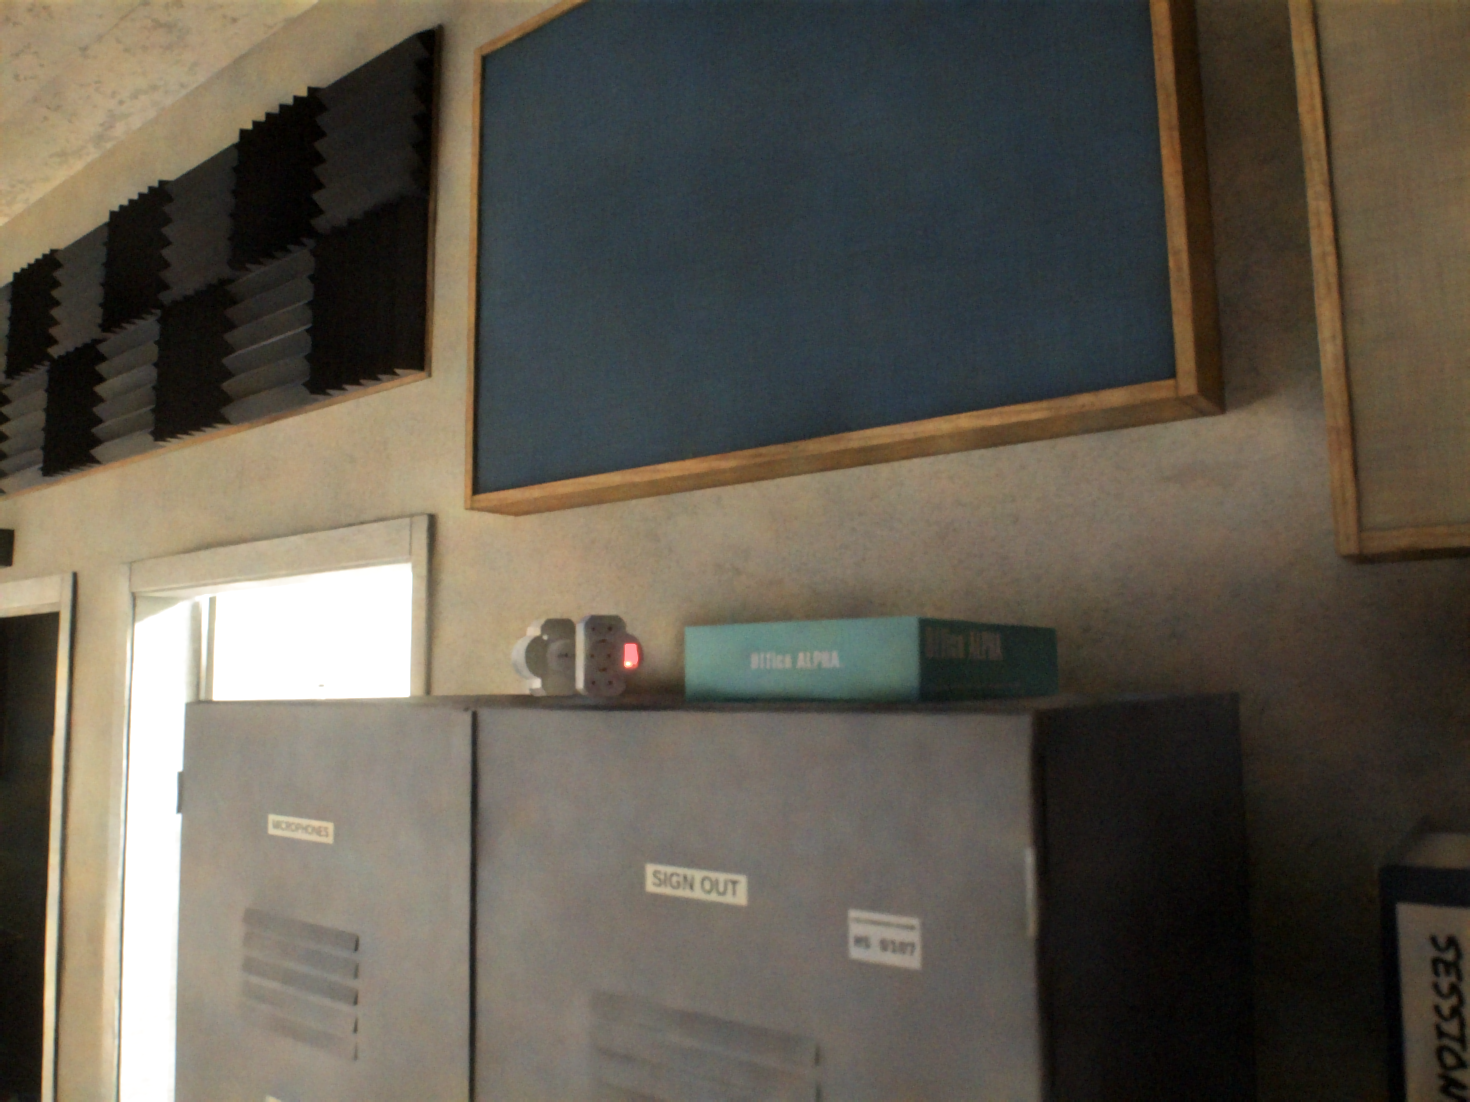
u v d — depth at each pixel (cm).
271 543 204.7
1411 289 87.3
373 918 98.8
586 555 155.4
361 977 99.2
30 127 259.4
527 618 161.9
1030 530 115.6
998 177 110.6
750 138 130.9
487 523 169.1
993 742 64.2
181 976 119.2
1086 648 111.0
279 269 205.9
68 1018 246.5
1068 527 113.1
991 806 63.9
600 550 153.8
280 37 222.1
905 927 66.6
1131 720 76.2
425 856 94.9
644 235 140.3
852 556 128.7
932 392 113.3
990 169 111.2
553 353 148.9
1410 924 67.1
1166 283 99.5
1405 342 87.3
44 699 641.5
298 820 107.2
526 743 88.3
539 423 149.5
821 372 121.9
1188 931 83.1
